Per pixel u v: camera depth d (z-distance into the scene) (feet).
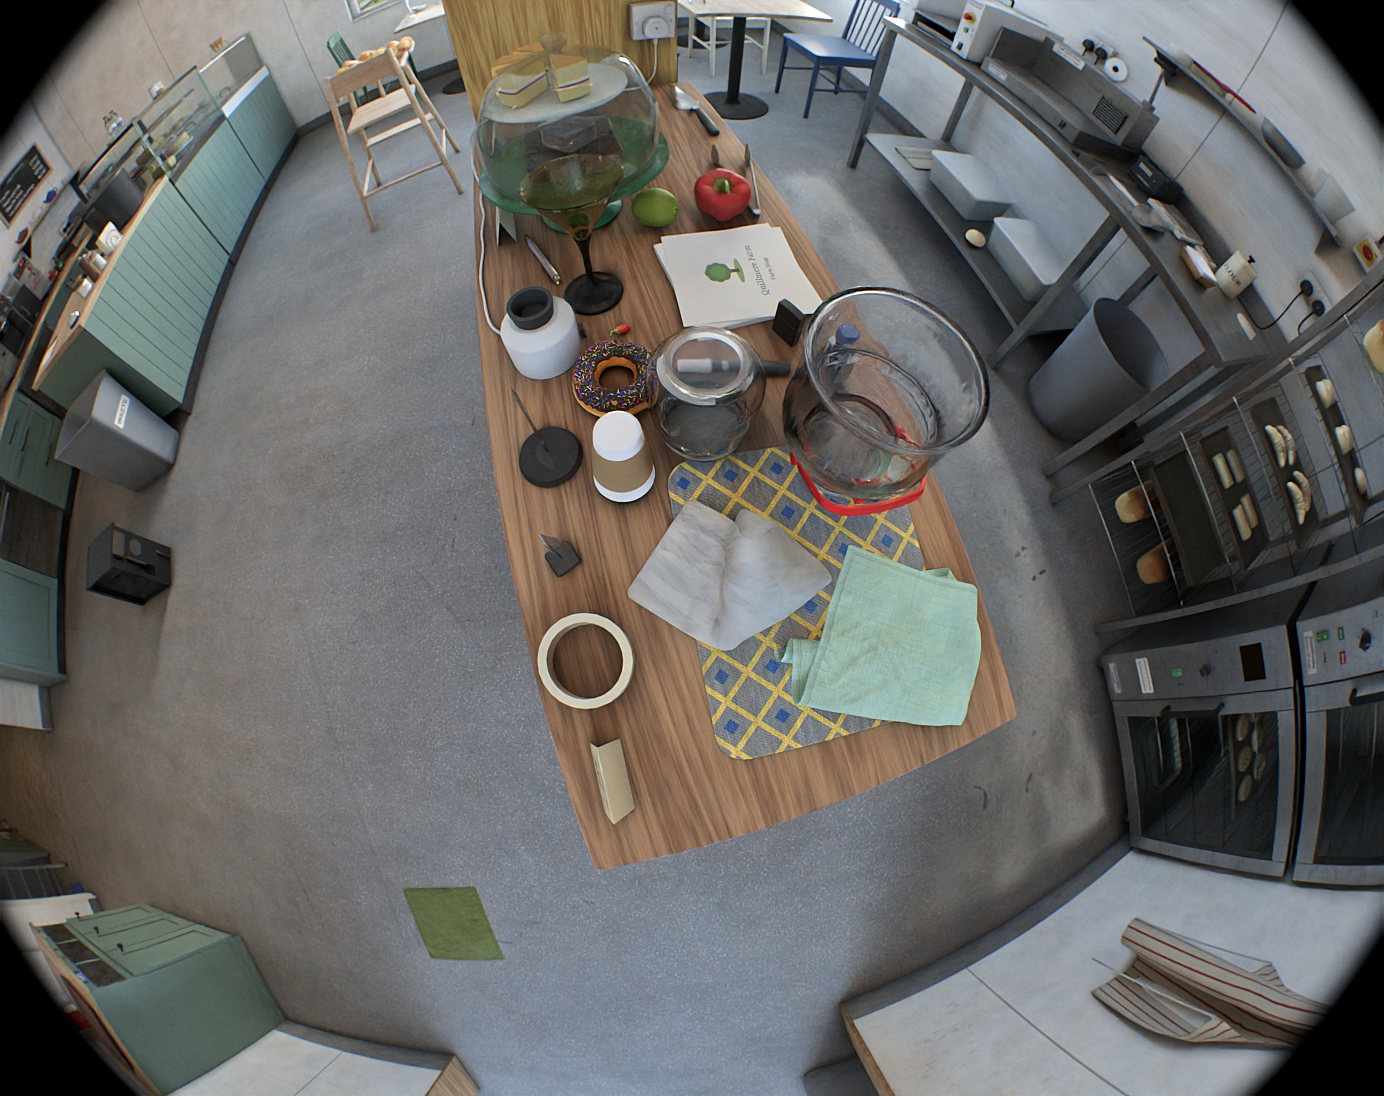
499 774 4.071
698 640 1.607
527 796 4.026
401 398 5.141
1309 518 1.983
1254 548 2.644
